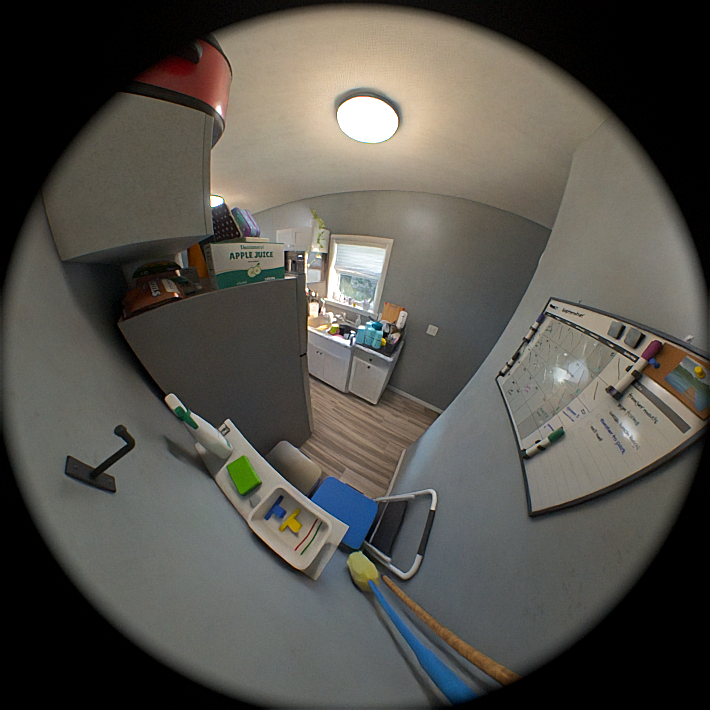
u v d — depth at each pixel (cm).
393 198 112.1
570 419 16.8
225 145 35.9
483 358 147.5
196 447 34.1
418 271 142.5
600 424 9.8
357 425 184.4
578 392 16.7
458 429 72.2
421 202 103.3
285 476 78.1
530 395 32.5
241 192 109.0
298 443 138.7
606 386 10.4
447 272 128.2
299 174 89.4
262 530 21.5
